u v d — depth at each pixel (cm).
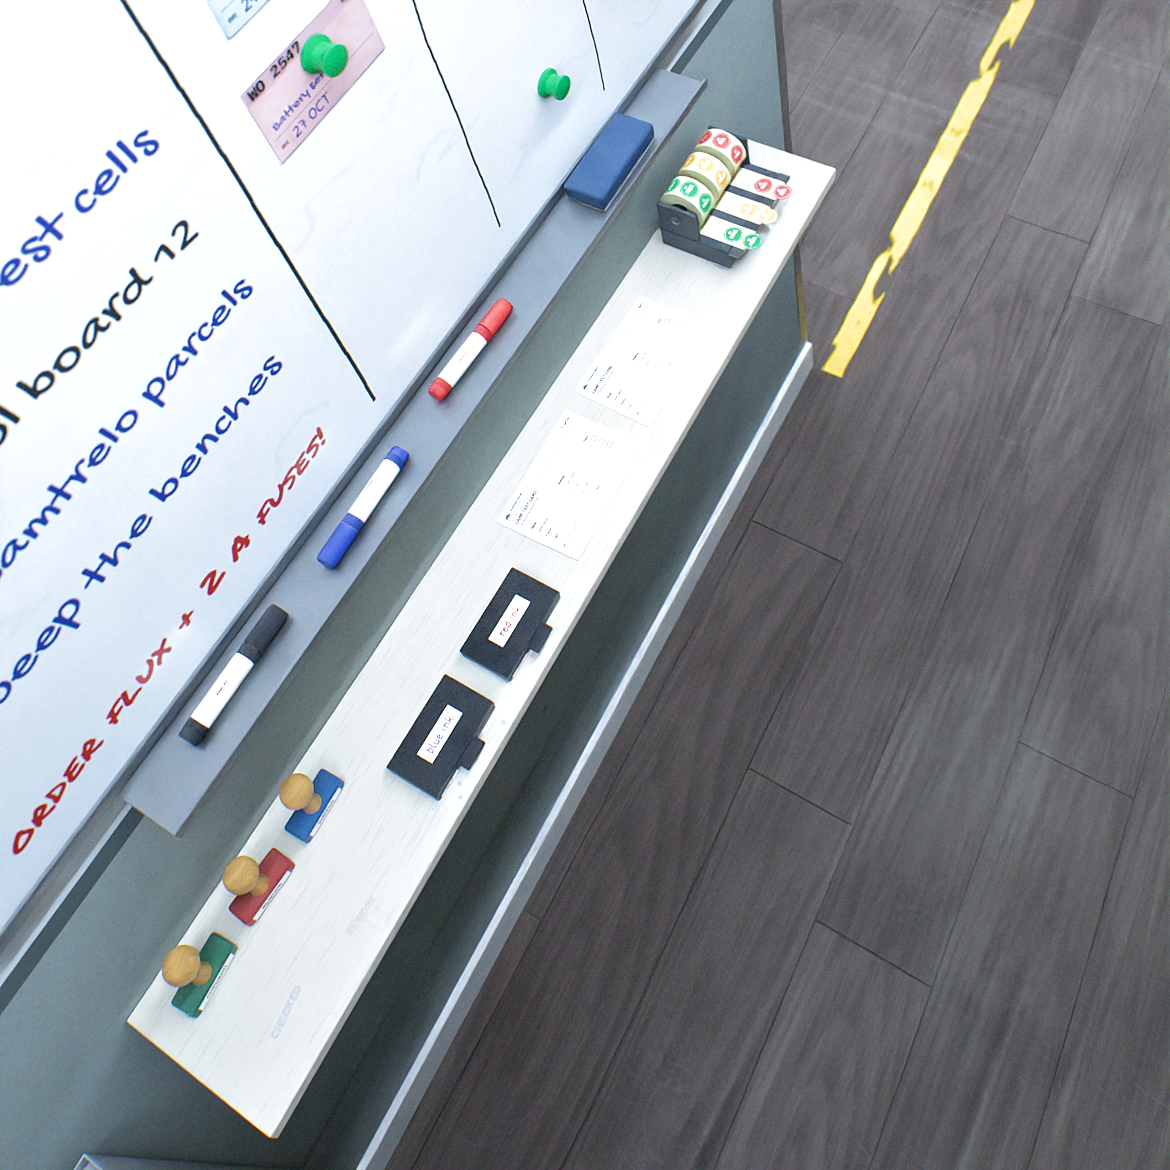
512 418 138.3
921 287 254.6
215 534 96.1
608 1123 170.6
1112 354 240.0
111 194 77.1
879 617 211.7
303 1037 105.1
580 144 130.1
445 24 102.6
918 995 176.5
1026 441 230.0
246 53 83.6
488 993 181.9
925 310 250.9
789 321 225.2
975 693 202.2
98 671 89.0
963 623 209.7
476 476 134.8
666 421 139.8
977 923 181.4
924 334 247.2
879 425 235.2
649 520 189.8
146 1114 114.8
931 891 184.6
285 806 111.3
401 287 108.5
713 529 217.9
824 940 182.0
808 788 195.5
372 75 96.2
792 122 287.9
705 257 153.4
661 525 195.6
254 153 87.2
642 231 154.5
